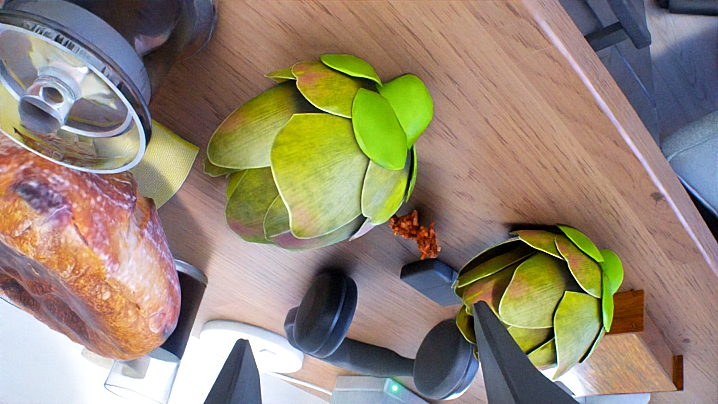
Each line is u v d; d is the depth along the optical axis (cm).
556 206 37.9
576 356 34.8
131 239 35.7
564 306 34.1
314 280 53.4
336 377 81.7
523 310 34.0
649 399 58.0
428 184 39.1
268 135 26.6
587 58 29.5
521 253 37.6
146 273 36.4
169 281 39.0
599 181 34.8
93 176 35.3
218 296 65.6
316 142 26.2
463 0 26.5
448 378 51.6
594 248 36.7
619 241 39.4
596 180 34.8
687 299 43.7
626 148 31.9
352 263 51.2
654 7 103.8
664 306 45.4
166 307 38.7
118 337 36.9
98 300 34.0
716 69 111.1
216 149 26.9
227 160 26.7
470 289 37.0
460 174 37.4
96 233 32.7
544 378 11.1
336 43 30.6
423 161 37.2
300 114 26.6
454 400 78.8
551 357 35.4
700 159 70.6
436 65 30.3
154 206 42.2
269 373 86.3
